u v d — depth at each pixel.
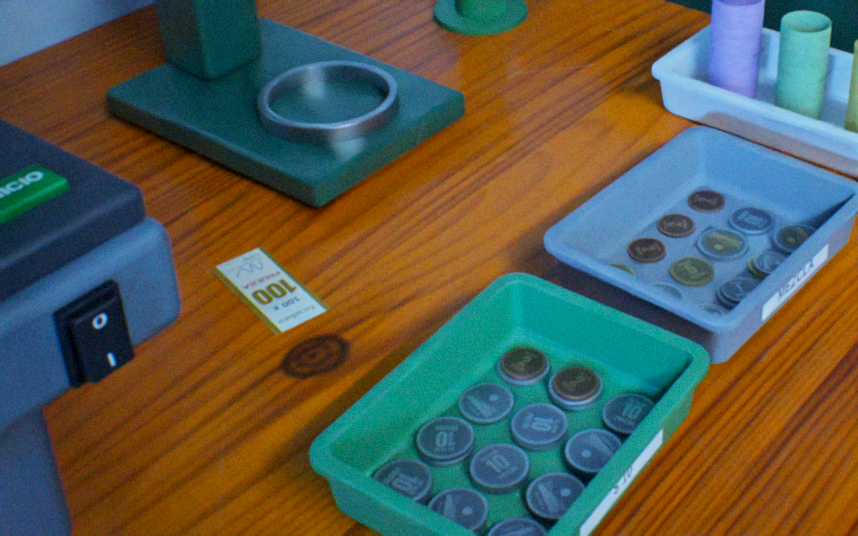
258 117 0.732
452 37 0.864
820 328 0.610
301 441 0.548
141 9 0.898
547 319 0.588
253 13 0.775
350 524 0.511
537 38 0.863
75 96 0.796
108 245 0.348
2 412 0.332
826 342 0.601
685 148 0.694
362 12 0.896
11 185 0.345
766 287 0.584
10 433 0.451
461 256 0.657
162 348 0.599
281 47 0.804
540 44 0.856
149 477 0.533
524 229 0.677
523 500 0.515
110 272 0.346
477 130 0.762
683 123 0.769
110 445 0.548
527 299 0.590
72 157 0.363
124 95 0.754
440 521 0.470
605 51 0.847
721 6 0.749
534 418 0.548
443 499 0.510
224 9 0.756
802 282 0.627
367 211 0.691
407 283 0.638
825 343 0.601
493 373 0.577
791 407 0.565
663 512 0.515
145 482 0.530
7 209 0.337
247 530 0.509
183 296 0.631
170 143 0.750
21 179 0.347
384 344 0.600
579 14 0.894
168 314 0.367
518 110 0.782
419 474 0.521
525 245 0.665
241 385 0.578
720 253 0.649
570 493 0.513
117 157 0.737
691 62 0.793
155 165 0.730
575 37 0.864
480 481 0.518
